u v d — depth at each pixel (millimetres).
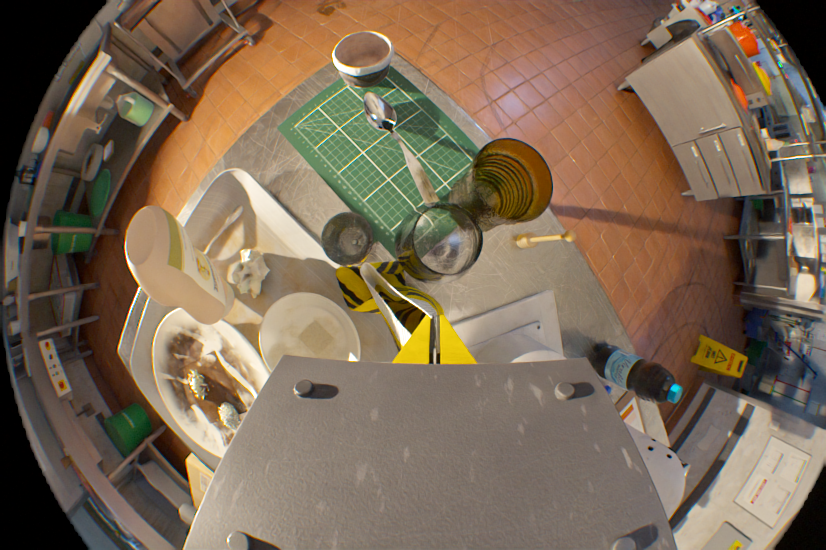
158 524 566
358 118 299
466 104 1186
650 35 1119
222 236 286
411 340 123
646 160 1389
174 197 990
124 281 950
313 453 52
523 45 1187
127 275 954
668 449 105
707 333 1708
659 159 1411
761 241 1537
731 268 1740
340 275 293
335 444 55
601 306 379
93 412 629
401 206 319
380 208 316
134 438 795
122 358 261
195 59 856
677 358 1623
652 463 99
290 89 1041
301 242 298
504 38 1168
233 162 280
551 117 1256
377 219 316
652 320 1506
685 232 1511
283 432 56
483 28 1141
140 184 914
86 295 840
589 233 1352
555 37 1207
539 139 1260
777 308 1077
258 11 885
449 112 317
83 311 833
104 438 615
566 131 1277
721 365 1349
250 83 989
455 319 345
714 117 737
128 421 811
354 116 298
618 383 327
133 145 684
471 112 1195
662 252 1473
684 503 924
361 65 280
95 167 564
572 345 377
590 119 1295
